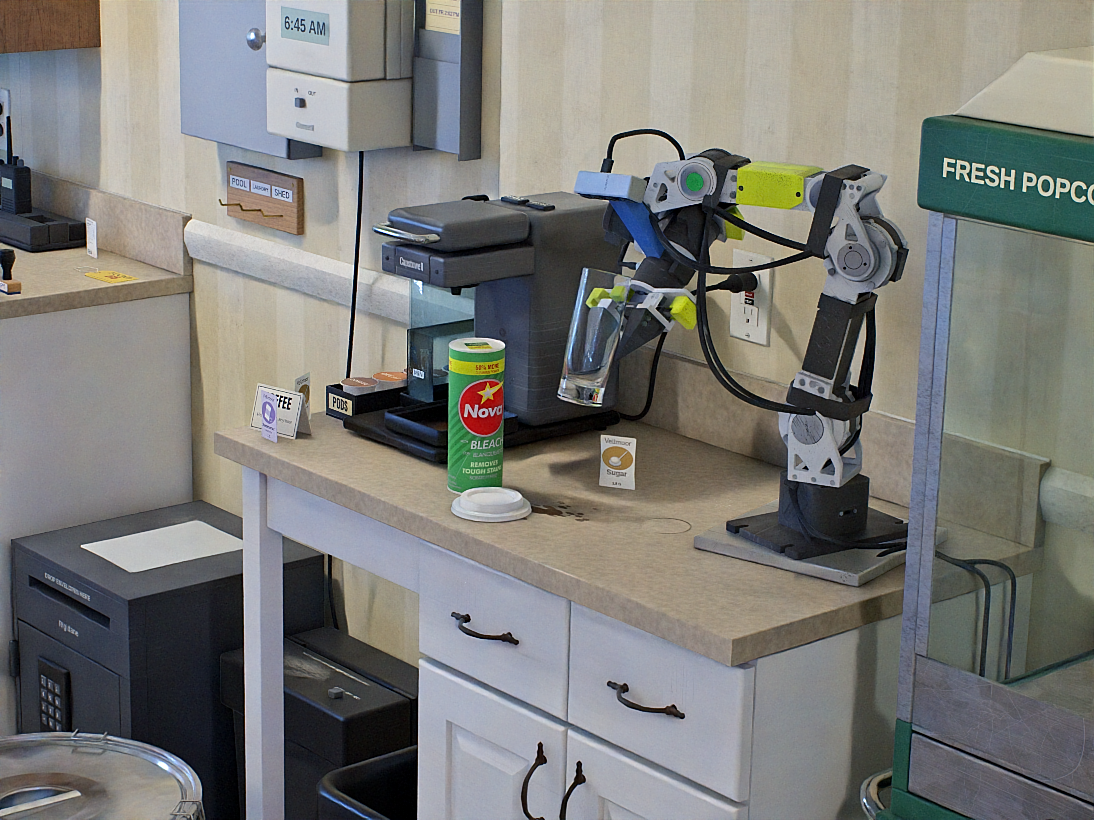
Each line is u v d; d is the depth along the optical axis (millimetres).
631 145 3166
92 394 3979
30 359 3889
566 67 3240
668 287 2670
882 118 2827
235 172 3872
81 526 3943
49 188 4330
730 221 2641
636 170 3166
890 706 2640
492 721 2808
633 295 2686
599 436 3138
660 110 3113
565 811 2684
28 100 4379
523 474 2966
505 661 2771
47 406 3928
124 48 4097
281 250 3813
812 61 2897
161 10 3989
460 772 2874
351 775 3266
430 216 2956
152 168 4089
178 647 3690
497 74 3353
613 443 2908
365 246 3655
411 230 2967
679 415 3147
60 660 3806
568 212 3044
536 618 2714
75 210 4271
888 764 2660
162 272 4052
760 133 2983
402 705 3525
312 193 3740
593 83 3203
